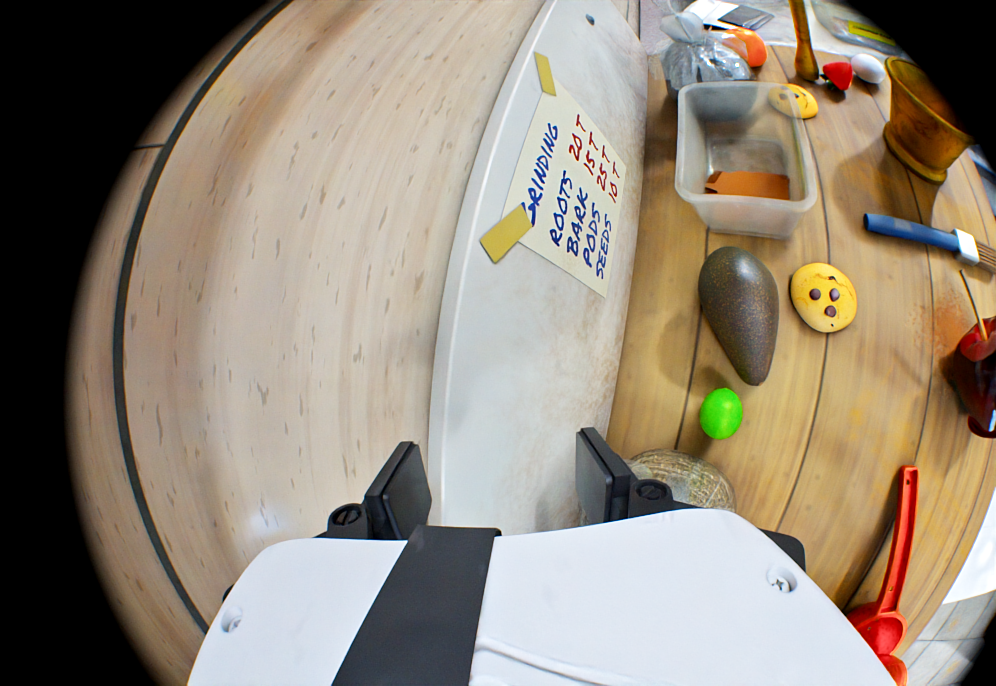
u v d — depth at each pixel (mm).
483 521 178
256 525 77
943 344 90
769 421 209
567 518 276
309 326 92
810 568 174
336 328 102
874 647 89
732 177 195
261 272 67
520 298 163
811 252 171
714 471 207
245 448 74
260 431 80
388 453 136
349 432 116
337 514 62
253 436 77
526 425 194
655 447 275
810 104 112
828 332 171
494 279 145
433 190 118
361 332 112
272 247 68
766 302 160
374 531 64
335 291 97
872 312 141
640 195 262
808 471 186
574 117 153
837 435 170
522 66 104
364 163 85
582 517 306
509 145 123
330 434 108
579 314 216
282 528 89
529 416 194
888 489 133
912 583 91
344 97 59
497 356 160
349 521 60
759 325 170
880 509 136
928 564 82
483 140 122
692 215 235
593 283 221
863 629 115
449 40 74
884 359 138
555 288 186
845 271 153
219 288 54
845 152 116
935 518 89
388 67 63
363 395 120
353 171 83
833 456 171
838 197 139
